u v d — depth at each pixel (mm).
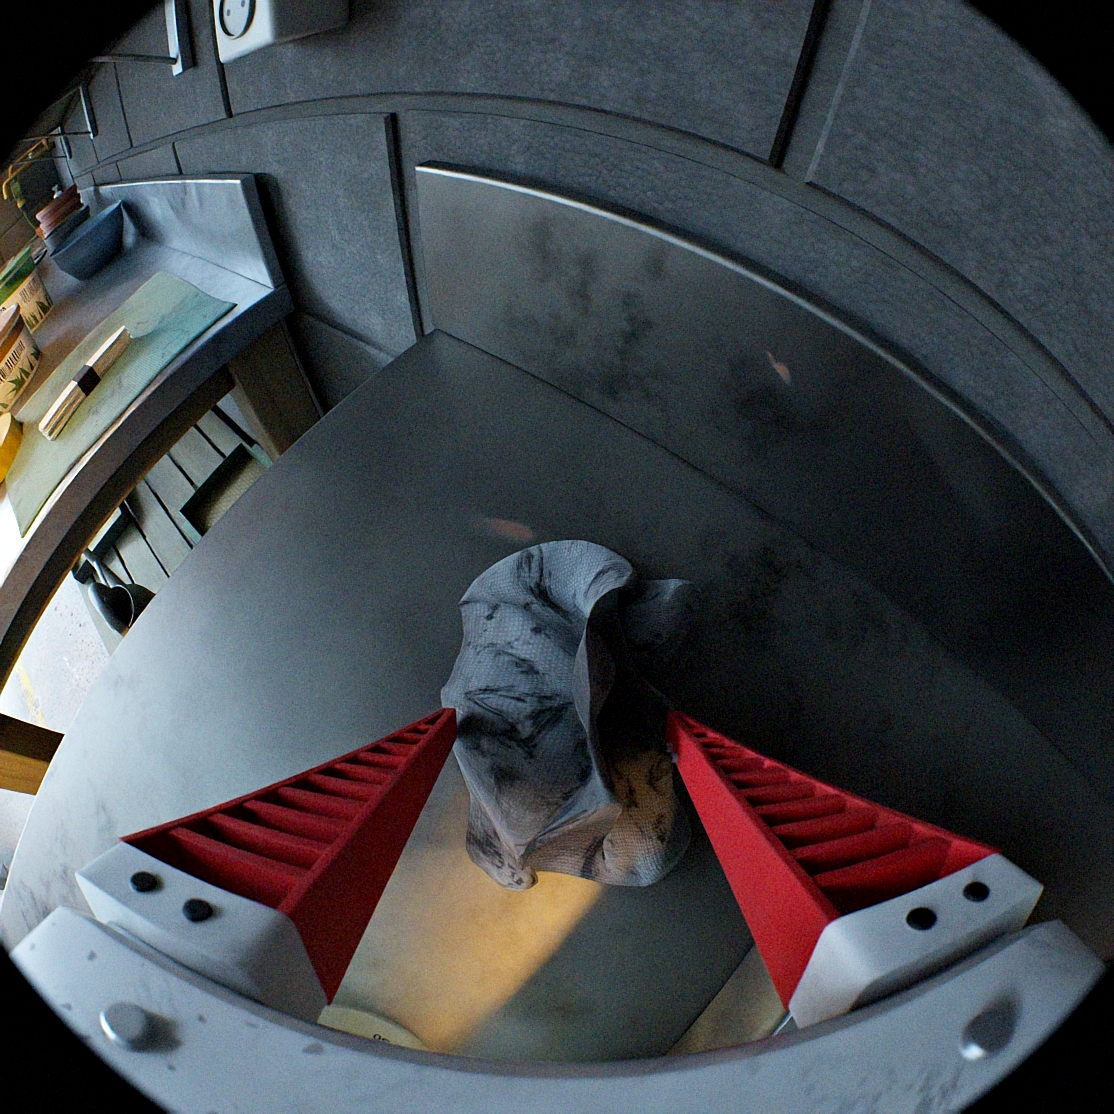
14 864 78
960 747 160
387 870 74
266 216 271
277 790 73
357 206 221
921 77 51
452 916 126
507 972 118
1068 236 54
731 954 123
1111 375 69
